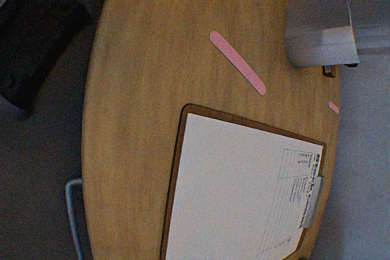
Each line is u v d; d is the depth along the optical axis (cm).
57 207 72.5
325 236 38.5
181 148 13.8
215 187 15.8
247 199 18.5
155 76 12.6
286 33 21.5
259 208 20.0
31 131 64.9
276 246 24.3
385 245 24.5
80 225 79.5
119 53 10.9
